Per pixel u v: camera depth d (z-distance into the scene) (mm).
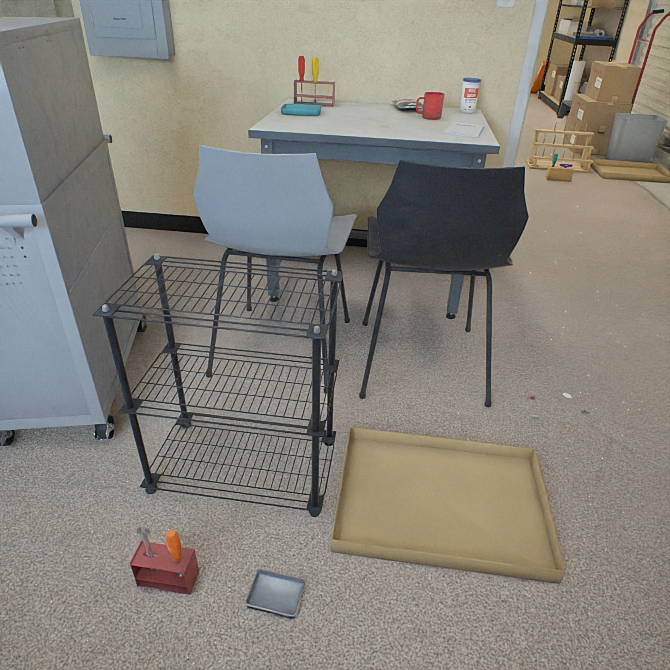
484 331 2151
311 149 1917
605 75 4332
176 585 1194
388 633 1124
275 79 2419
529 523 1367
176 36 2374
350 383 1840
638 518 1393
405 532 1334
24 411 1460
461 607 1177
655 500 1445
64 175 1305
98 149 1574
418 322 2194
